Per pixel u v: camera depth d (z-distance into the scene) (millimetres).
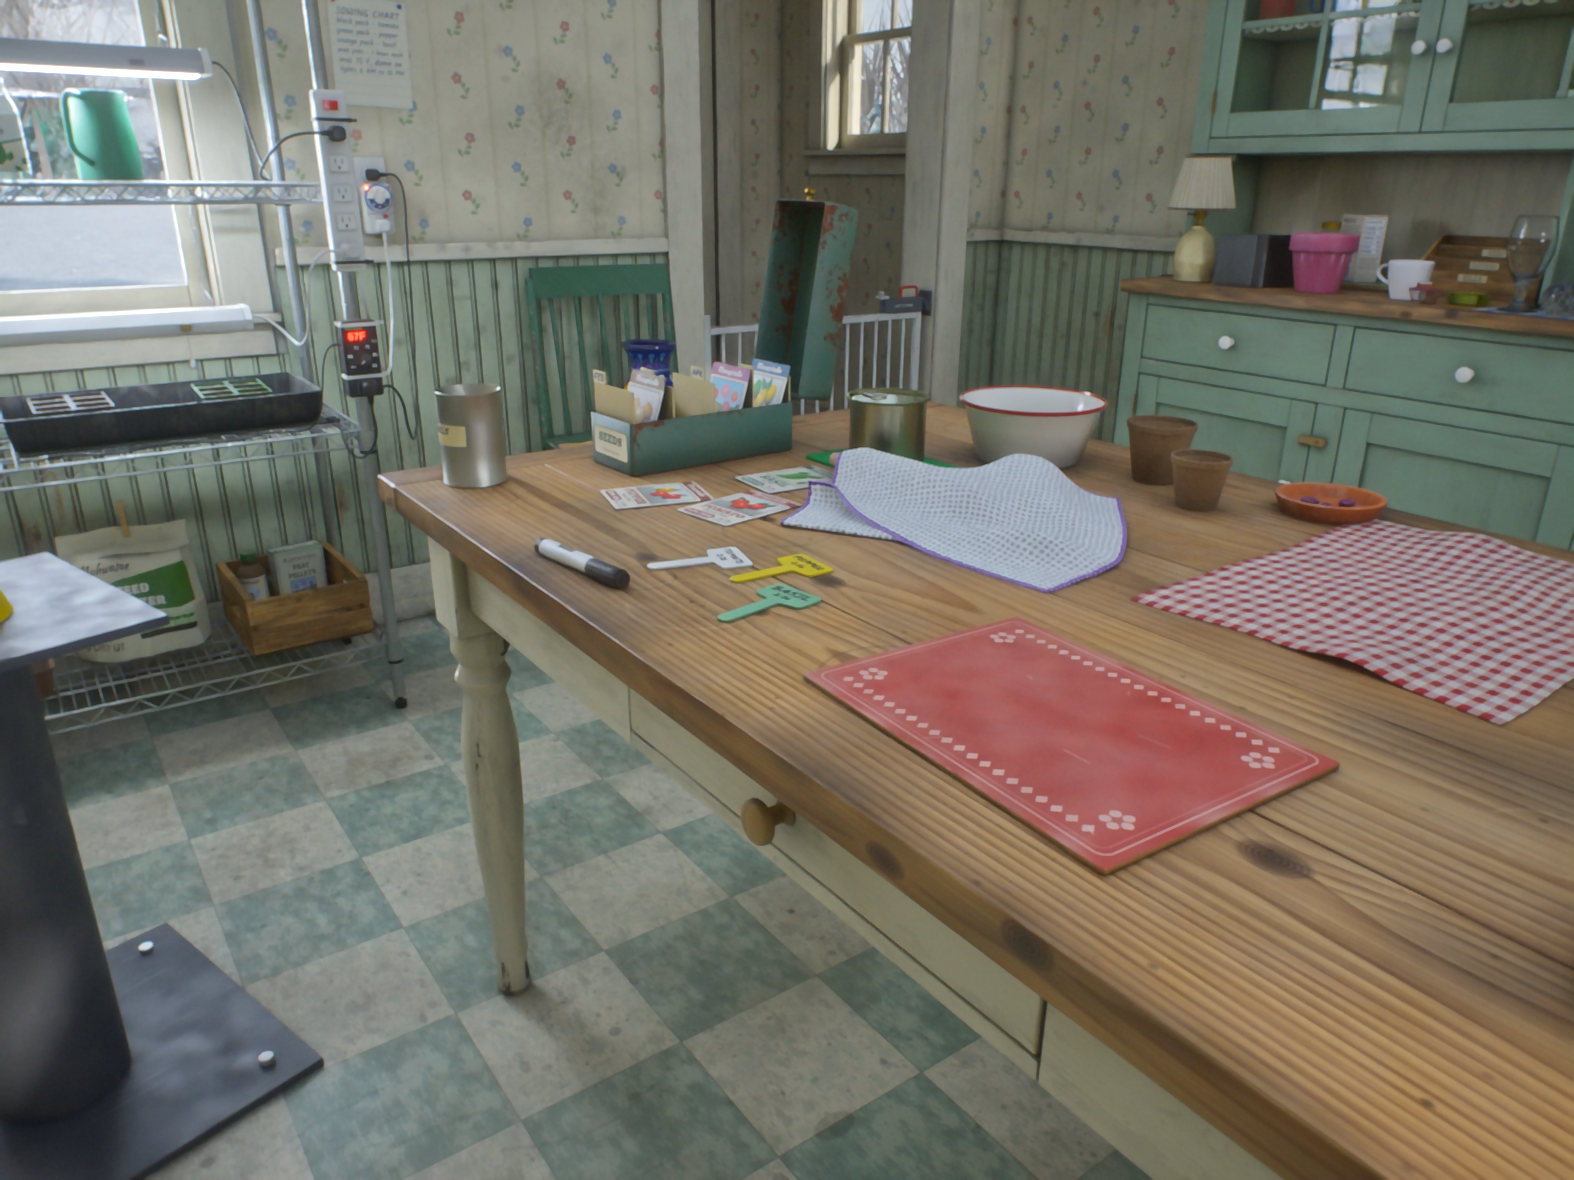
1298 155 2845
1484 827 632
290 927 1705
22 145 1794
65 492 2358
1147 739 717
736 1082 1421
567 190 2820
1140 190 3280
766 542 1113
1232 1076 457
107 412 2007
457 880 1822
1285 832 625
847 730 736
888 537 1121
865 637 885
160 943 1648
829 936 1695
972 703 764
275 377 2409
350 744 2253
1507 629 908
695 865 1867
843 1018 1530
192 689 2486
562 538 1120
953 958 682
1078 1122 1365
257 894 1782
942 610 942
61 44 1888
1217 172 2608
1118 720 742
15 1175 1266
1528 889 577
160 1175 1282
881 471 1262
